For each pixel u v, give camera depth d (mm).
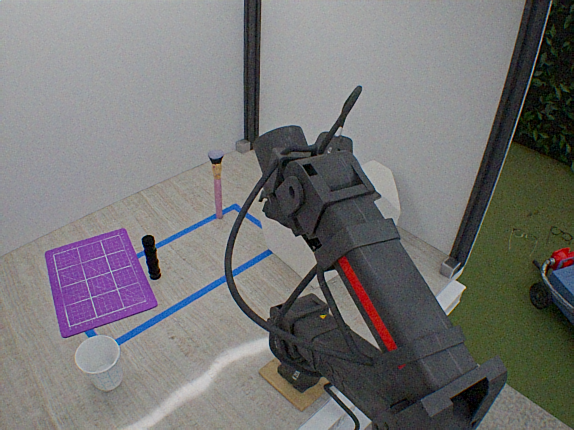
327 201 404
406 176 904
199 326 739
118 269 826
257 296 799
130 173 989
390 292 366
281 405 633
